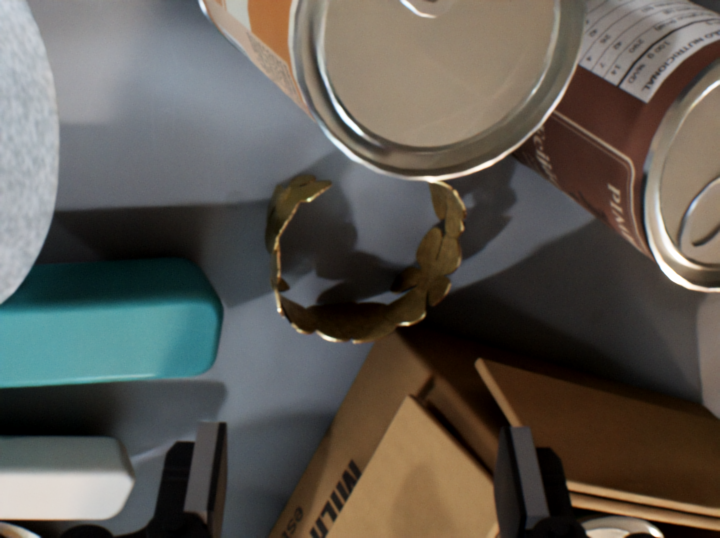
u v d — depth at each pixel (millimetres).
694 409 463
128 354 356
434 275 396
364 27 274
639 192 313
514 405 352
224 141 376
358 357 418
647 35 331
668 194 315
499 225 415
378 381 406
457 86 286
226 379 407
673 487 349
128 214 376
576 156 344
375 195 397
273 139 380
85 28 352
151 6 355
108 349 354
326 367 416
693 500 347
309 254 398
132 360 357
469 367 398
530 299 430
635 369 458
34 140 264
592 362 450
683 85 306
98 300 349
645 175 308
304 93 273
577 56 288
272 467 425
